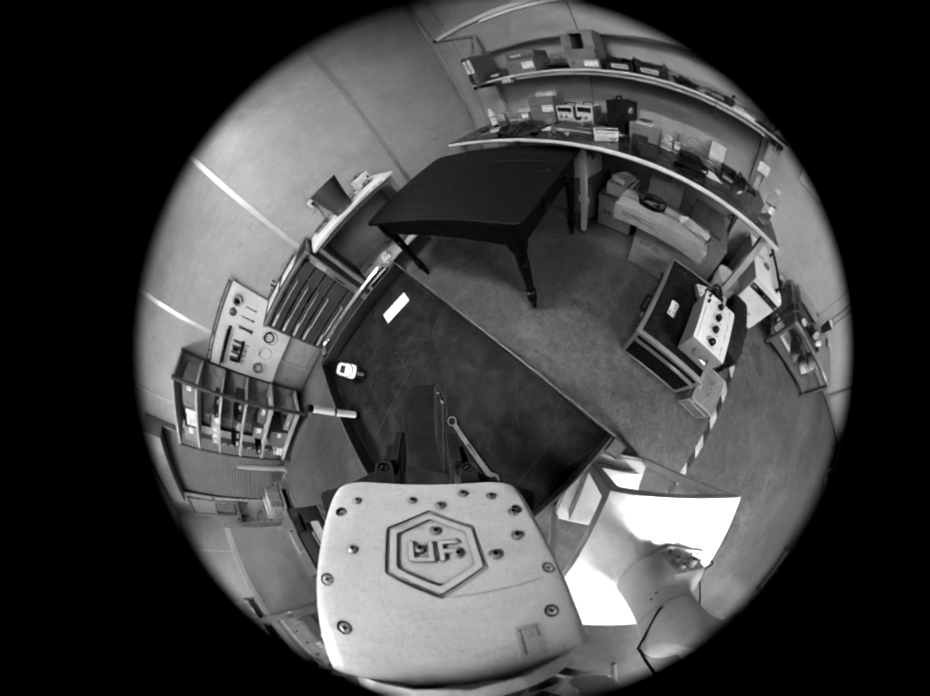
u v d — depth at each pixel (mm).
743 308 578
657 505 235
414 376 459
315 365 2028
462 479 113
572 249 1383
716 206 659
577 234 1414
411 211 926
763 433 470
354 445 418
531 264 1446
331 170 994
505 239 782
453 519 70
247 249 773
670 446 802
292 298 1077
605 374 1065
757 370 624
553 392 357
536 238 1517
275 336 1417
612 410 992
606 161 1151
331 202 950
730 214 585
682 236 668
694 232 630
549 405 352
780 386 455
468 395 404
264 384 1499
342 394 530
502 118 1130
